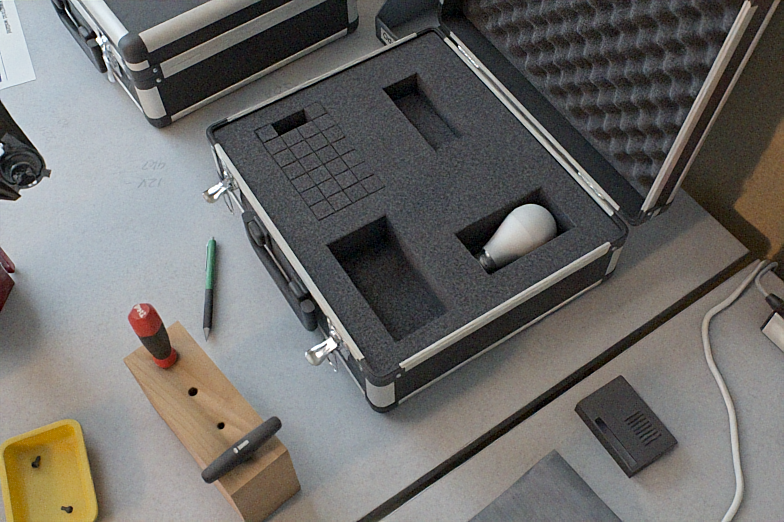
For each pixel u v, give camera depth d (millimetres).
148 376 821
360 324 879
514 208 978
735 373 951
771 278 1017
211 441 787
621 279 1016
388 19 1221
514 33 1049
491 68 1058
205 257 1032
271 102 1040
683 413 926
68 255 1034
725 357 961
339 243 944
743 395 937
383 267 975
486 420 921
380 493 879
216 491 880
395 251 987
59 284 1012
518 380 946
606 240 935
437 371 914
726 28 762
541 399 953
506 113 1033
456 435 912
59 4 1176
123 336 975
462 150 1003
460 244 932
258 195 967
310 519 865
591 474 889
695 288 1010
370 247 989
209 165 1108
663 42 835
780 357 961
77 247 1040
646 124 903
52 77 1192
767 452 902
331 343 887
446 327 877
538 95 1038
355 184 976
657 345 969
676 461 897
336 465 895
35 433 887
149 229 1054
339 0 1169
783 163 979
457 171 986
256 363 957
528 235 937
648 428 896
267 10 1102
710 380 946
